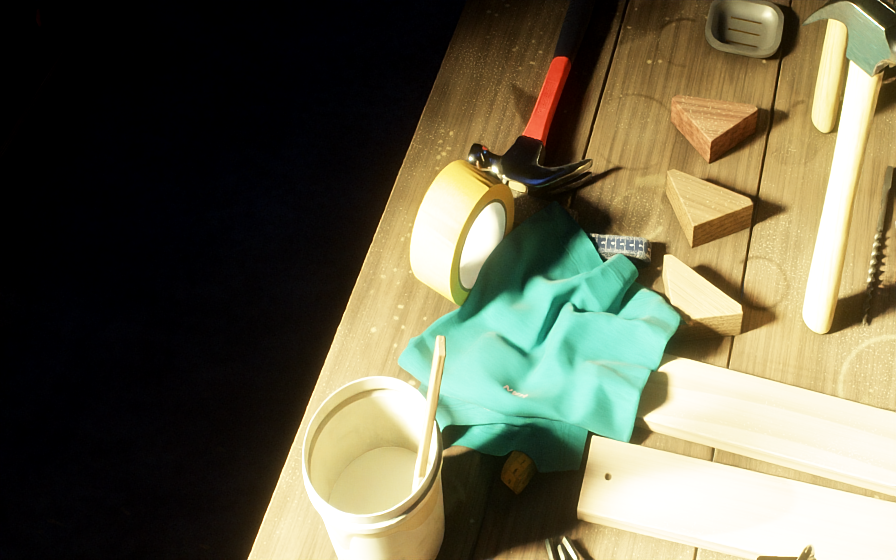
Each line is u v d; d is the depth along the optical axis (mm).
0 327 2130
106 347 2108
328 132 2390
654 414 1112
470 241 1213
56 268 2202
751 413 1113
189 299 2165
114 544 1903
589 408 1092
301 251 2225
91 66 2489
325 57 2506
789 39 1409
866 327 1185
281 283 2185
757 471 1097
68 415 2032
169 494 1951
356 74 2479
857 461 1085
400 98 2441
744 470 1080
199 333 2124
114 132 2388
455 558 1050
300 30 2550
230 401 2048
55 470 1975
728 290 1209
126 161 2346
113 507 1938
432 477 968
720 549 1049
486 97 1356
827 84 1279
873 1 935
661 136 1324
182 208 2281
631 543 1058
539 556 1051
